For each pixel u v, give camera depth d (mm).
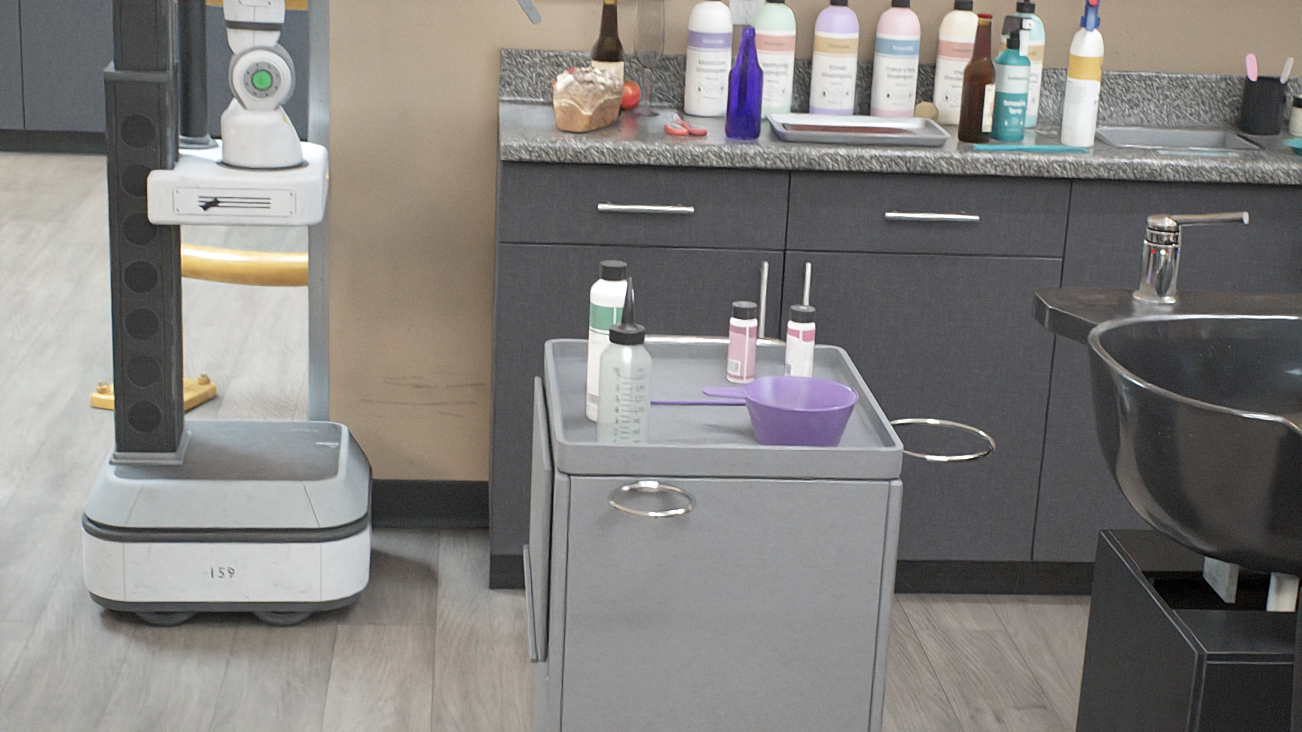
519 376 3803
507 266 3741
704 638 2288
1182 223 2567
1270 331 2565
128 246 3676
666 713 2311
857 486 2252
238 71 3632
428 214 4119
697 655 2294
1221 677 2319
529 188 3703
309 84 4023
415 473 4274
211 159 3749
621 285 2325
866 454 2242
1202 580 2692
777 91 3966
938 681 3697
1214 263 3857
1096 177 3758
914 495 3940
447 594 3967
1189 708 2328
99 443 4703
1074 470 3953
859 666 2315
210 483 3715
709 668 2300
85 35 7644
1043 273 3833
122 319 3713
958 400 3891
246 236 6696
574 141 3661
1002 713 3584
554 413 2309
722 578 2269
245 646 3698
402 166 4086
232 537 3699
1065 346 3879
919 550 3974
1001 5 4097
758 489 2243
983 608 4028
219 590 3727
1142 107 4159
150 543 3687
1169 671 2393
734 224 3755
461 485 4287
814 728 2332
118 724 3386
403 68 4031
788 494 2247
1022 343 3869
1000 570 4083
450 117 4066
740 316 2515
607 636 2278
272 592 3740
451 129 4074
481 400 4241
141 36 3586
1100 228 3817
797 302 3808
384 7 3994
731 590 2275
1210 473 2212
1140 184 3800
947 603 4043
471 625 3833
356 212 4105
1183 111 4168
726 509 2246
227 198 3620
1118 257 3837
